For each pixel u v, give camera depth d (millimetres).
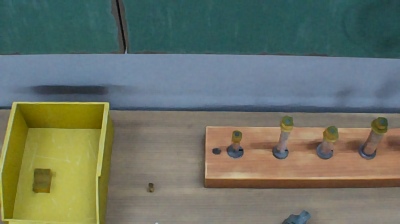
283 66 719
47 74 741
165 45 638
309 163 718
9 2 575
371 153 712
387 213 709
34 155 755
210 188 733
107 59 712
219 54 651
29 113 746
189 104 798
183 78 745
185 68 727
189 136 777
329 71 726
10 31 617
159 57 708
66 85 762
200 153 762
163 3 579
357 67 716
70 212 708
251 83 752
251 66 721
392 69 717
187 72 734
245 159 722
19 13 591
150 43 635
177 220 708
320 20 596
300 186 725
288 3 575
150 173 745
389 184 721
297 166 716
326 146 700
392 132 743
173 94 778
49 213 707
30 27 611
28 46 640
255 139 739
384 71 722
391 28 602
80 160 751
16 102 725
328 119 791
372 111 805
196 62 716
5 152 683
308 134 742
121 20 604
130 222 706
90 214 707
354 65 713
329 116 793
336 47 634
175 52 649
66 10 588
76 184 731
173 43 635
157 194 728
